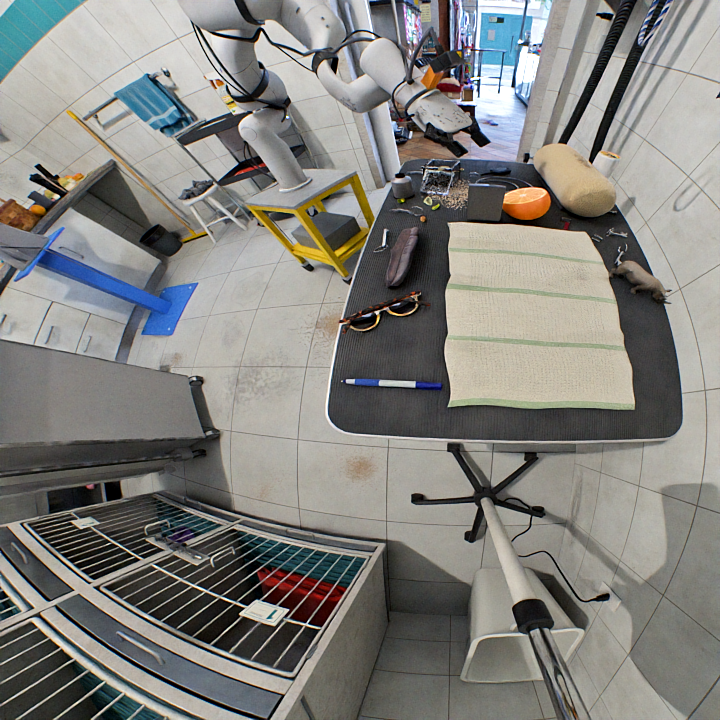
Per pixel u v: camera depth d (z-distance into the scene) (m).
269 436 0.955
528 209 0.355
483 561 0.864
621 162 0.420
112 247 0.649
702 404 0.380
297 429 0.960
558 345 0.364
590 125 0.445
